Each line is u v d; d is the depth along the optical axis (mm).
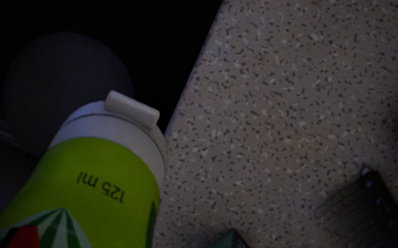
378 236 433
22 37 1303
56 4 1283
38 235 135
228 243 421
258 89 420
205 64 420
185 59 1281
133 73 1058
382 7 402
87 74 1004
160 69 1267
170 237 448
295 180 431
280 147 427
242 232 442
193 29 1268
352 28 406
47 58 1008
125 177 162
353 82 413
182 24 1269
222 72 420
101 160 162
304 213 435
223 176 435
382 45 407
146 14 1231
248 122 426
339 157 425
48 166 160
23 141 1048
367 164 424
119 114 179
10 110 1037
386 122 417
